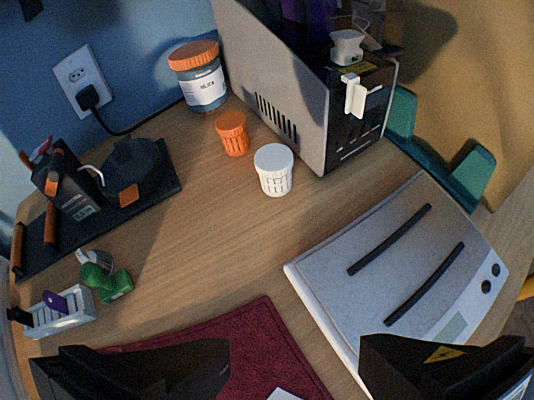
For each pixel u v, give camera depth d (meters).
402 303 0.158
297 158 0.317
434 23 0.185
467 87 0.187
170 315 0.199
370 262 0.187
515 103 0.133
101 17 0.272
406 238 0.197
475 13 0.130
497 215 0.206
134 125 0.429
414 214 0.211
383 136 0.325
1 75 0.187
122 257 0.246
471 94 0.185
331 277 0.187
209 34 0.410
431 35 0.198
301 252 0.234
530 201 0.196
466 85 0.187
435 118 0.250
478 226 0.206
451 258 0.167
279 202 0.277
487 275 0.149
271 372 0.154
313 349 0.168
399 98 0.271
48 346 0.146
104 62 0.328
